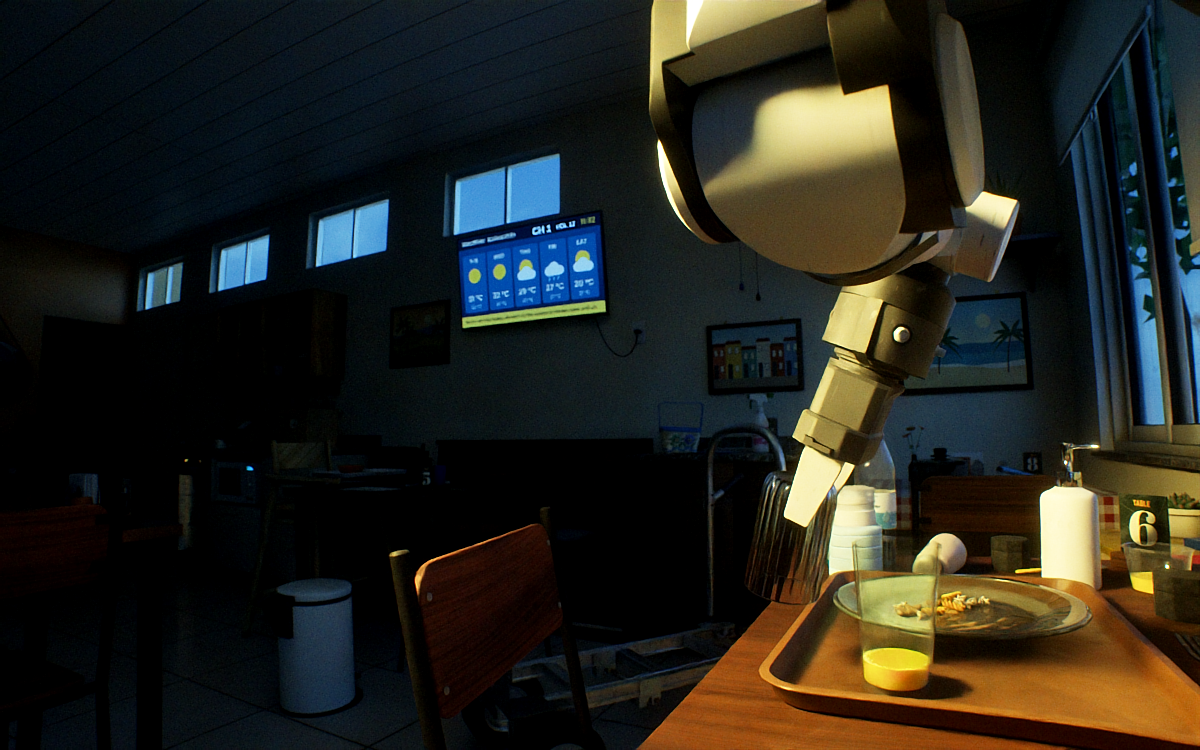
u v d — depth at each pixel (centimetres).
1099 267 207.0
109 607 118.9
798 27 22.0
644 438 313.2
